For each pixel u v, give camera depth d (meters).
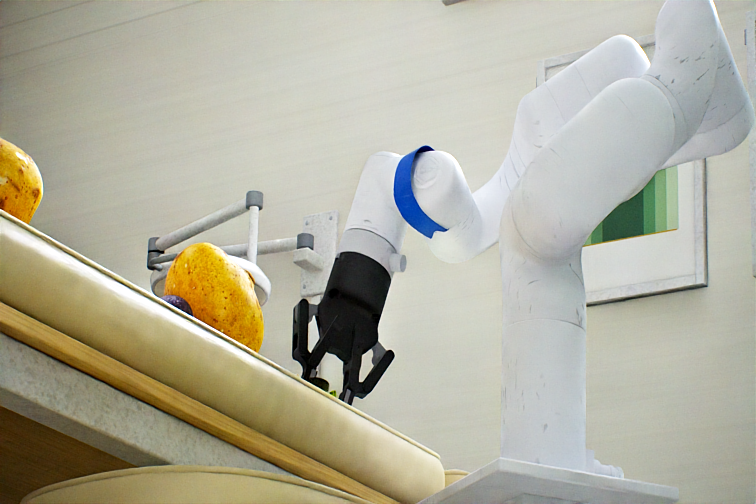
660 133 2.192
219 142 4.111
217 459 1.978
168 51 4.250
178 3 4.270
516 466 2.045
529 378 2.167
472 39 3.840
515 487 2.093
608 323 3.532
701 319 3.439
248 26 4.149
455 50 3.855
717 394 3.388
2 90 4.490
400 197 2.458
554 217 2.145
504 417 2.183
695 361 3.425
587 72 2.449
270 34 4.112
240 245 3.901
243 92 4.111
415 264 3.780
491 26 3.824
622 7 3.680
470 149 3.779
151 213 4.161
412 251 3.791
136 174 4.211
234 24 4.171
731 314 3.411
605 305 3.544
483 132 3.773
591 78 2.445
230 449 2.000
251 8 4.157
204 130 4.141
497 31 3.814
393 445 2.247
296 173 3.985
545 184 2.148
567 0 3.747
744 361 3.377
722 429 3.367
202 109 4.158
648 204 3.535
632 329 3.504
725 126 2.391
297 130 4.011
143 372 1.879
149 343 1.870
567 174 2.151
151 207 4.165
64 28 4.434
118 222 4.204
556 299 2.189
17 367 1.730
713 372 3.402
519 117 2.478
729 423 3.363
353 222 2.473
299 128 4.010
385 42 3.949
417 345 3.732
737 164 3.476
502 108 3.764
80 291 1.788
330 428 2.133
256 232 3.731
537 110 2.449
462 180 2.455
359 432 2.185
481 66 3.813
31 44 4.477
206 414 1.945
